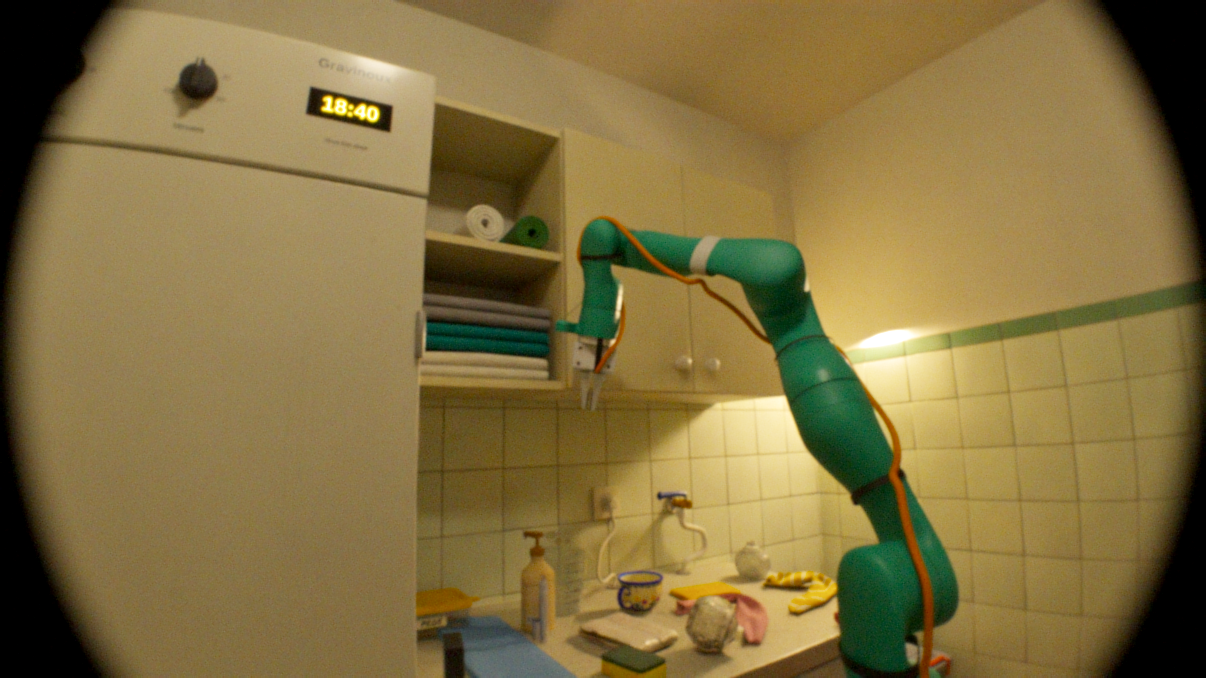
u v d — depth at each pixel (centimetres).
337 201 64.5
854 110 189.9
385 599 59.9
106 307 49.5
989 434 143.4
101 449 47.4
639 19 148.6
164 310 52.7
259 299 58.1
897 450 54.2
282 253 60.2
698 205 140.8
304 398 59.1
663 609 118.1
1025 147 138.4
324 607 56.3
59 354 46.3
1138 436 110.4
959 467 150.0
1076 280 126.5
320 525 57.7
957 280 155.3
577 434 143.9
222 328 55.6
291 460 57.3
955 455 151.4
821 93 183.0
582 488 142.0
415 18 139.3
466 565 122.7
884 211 178.1
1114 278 118.2
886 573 46.5
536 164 134.8
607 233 88.2
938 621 46.8
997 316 144.4
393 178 68.5
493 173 139.2
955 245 156.2
